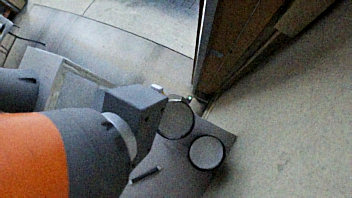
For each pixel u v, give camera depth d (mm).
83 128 85
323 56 147
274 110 245
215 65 679
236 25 356
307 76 177
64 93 1474
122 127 136
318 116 127
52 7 1758
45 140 57
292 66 237
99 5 1618
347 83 93
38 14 1792
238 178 244
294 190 111
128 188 373
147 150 216
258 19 291
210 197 304
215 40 484
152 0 1547
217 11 271
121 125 137
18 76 365
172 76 1391
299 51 225
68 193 51
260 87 371
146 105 148
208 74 842
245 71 605
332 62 125
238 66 601
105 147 90
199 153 293
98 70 1469
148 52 1446
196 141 297
